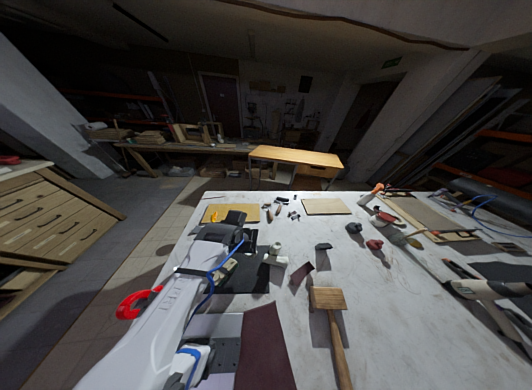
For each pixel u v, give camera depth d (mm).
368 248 708
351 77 2847
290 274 567
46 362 732
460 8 1075
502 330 455
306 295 509
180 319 155
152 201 1858
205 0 1012
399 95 1891
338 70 2904
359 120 4123
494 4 1074
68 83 2590
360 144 2592
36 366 719
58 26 1729
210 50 2466
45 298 945
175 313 155
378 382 359
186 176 2495
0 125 1460
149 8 1379
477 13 1104
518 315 500
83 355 761
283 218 839
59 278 1047
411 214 945
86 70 2773
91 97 3113
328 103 3475
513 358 417
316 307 446
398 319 473
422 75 1630
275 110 3505
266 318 445
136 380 114
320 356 388
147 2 1287
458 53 1341
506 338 455
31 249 917
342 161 3981
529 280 636
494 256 735
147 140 1792
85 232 1208
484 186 1034
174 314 154
